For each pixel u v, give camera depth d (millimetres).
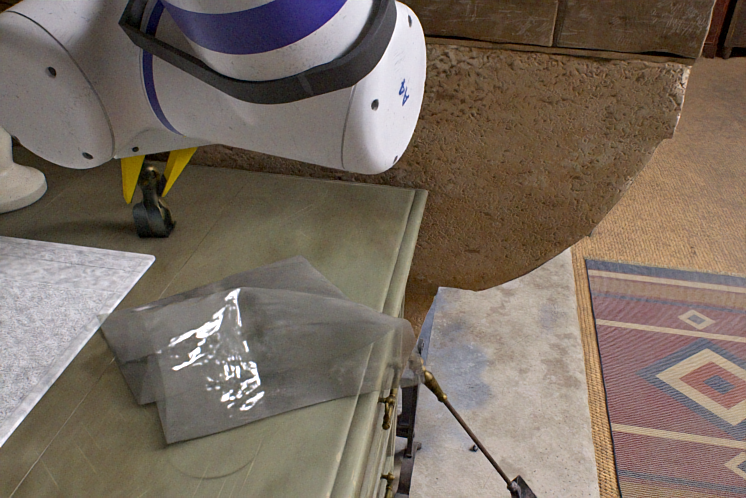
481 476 1683
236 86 338
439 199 962
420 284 1057
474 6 802
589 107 847
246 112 368
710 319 2275
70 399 570
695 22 772
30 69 372
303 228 817
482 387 1947
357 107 350
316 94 342
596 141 871
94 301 677
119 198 864
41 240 775
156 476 508
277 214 844
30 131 413
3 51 371
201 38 312
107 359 613
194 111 391
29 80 379
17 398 563
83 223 810
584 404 1910
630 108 840
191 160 992
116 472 510
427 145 916
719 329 2231
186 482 504
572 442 1785
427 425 1818
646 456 1771
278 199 876
